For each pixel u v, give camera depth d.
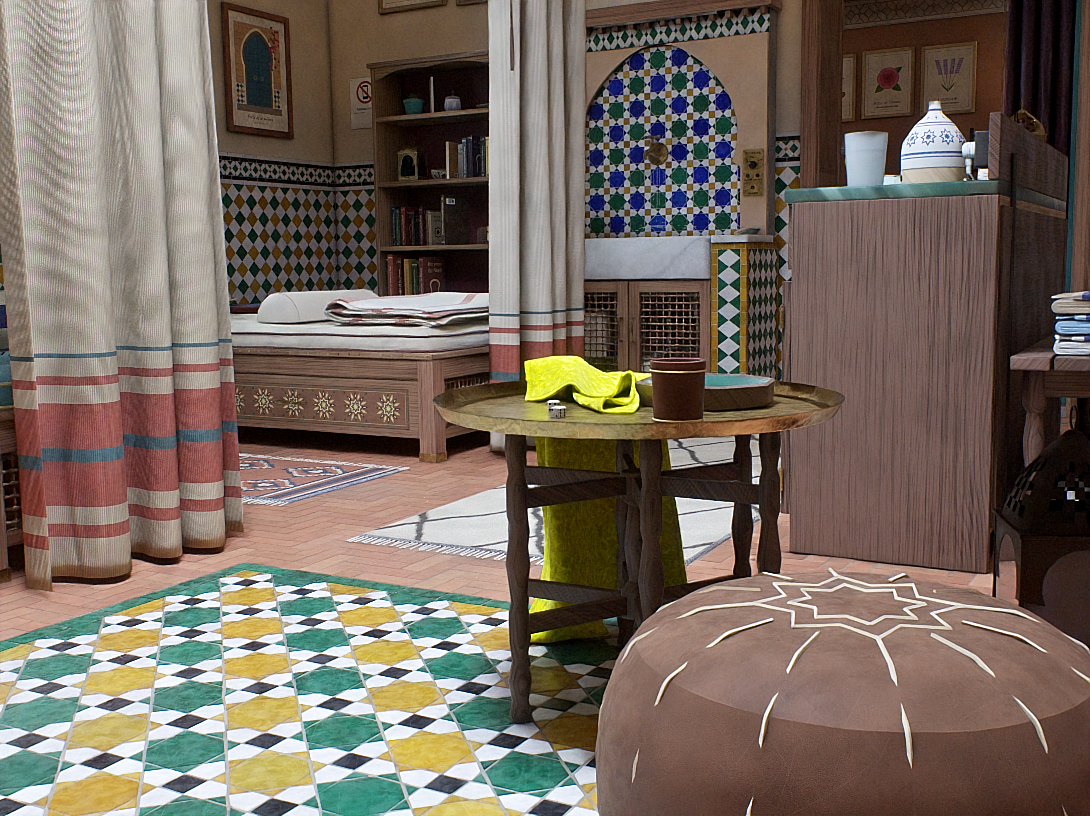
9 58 2.233
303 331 4.095
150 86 2.465
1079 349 2.327
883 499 2.502
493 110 3.847
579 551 2.018
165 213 2.519
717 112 5.178
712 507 3.073
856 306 2.485
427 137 6.033
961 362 2.394
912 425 2.456
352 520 3.013
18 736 1.660
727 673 1.023
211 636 2.088
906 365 2.448
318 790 1.472
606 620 2.143
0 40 2.241
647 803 1.028
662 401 1.513
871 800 0.919
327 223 6.336
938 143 2.611
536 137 3.939
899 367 2.456
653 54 5.294
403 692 1.802
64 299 2.374
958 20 8.895
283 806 1.429
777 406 1.739
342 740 1.623
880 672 0.989
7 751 1.608
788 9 5.077
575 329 4.293
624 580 1.913
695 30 5.186
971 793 0.917
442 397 1.777
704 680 1.030
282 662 1.946
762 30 5.041
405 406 3.904
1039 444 2.392
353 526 2.946
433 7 5.949
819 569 2.471
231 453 2.808
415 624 2.139
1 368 2.503
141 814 1.416
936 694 0.962
